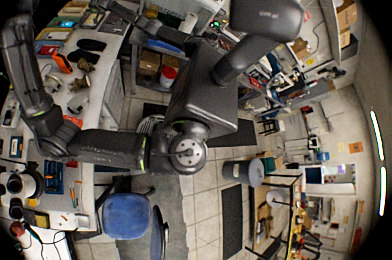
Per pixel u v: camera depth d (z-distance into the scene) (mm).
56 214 246
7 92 197
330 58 1134
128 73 1394
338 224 1358
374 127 916
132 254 834
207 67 277
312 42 993
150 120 1140
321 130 2482
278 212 2299
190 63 314
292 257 882
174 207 1232
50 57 340
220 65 234
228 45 1209
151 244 505
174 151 214
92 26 476
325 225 1697
